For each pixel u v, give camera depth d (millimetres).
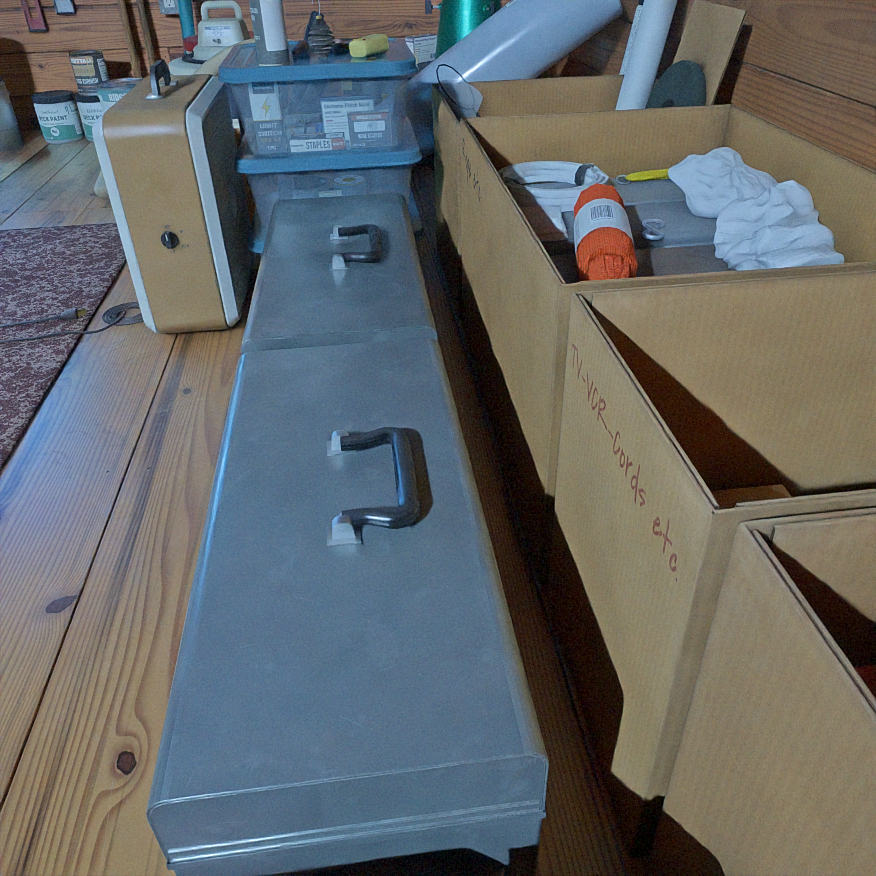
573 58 2255
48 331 1389
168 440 1098
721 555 409
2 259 1696
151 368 1277
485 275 1045
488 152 1199
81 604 837
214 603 517
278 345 852
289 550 559
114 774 669
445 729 433
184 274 1282
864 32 983
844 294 645
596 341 563
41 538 929
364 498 607
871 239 888
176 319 1326
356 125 1305
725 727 404
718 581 421
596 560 618
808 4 1096
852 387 702
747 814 386
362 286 955
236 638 492
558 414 713
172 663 767
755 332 657
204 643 489
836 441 737
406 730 433
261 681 463
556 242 975
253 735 433
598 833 616
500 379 991
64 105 2555
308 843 441
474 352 1232
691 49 1338
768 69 1217
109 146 1154
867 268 661
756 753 372
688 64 1297
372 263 1018
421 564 544
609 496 565
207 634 495
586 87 1528
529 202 1073
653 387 677
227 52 1928
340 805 426
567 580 726
